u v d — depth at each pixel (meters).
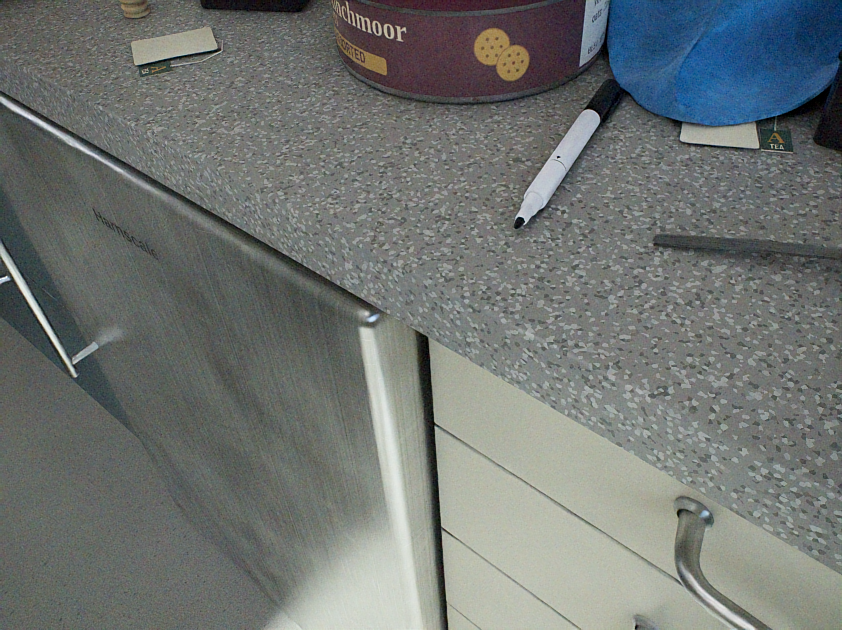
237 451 0.739
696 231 0.352
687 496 0.368
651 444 0.299
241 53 0.518
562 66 0.449
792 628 0.373
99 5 0.595
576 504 0.443
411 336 0.441
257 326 0.509
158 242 0.543
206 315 0.566
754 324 0.307
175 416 0.831
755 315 0.311
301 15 0.559
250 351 0.547
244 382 0.598
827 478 0.254
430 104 0.452
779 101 0.422
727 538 0.366
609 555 0.452
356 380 0.452
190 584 1.190
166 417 0.864
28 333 1.408
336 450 0.547
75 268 0.747
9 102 0.603
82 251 0.693
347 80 0.481
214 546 1.172
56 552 1.243
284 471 0.669
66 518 1.289
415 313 0.361
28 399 1.490
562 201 0.375
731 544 0.367
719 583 0.393
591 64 0.473
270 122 0.447
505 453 0.465
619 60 0.468
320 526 0.695
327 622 0.929
